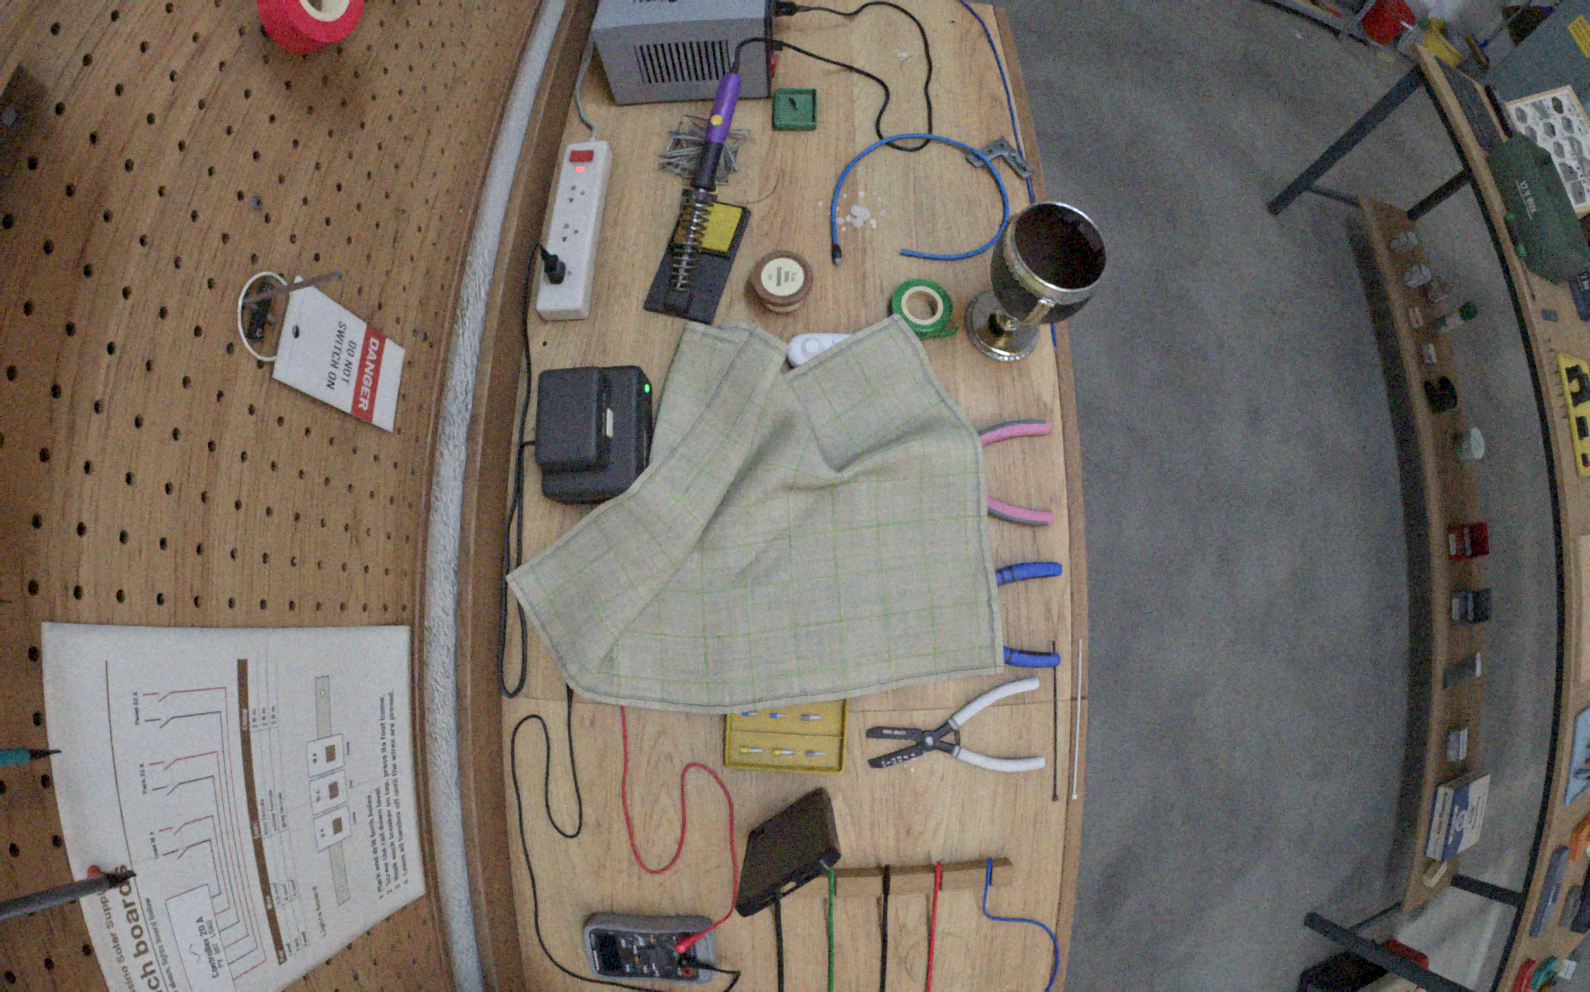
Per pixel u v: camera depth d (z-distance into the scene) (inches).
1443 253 68.66
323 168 11.33
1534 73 50.40
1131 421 61.31
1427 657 56.94
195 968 5.68
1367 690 56.27
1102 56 70.91
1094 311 63.41
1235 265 65.37
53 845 3.72
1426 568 59.08
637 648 22.82
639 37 22.99
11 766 3.33
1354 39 77.78
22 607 4.22
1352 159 70.64
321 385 12.21
